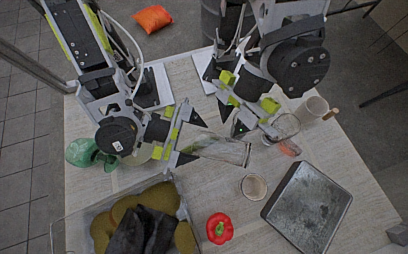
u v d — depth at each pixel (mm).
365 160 1446
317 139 637
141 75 319
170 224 513
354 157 611
